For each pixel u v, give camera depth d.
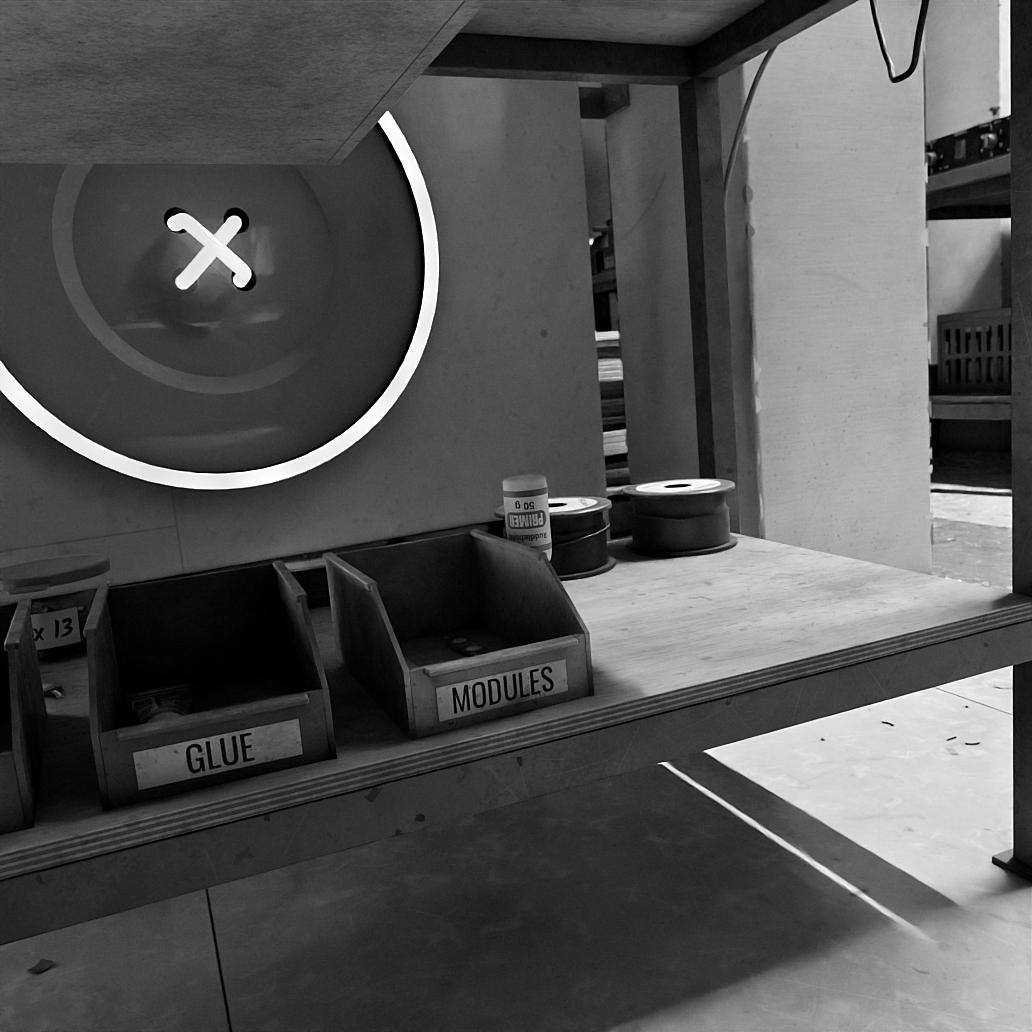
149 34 0.481
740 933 0.644
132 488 0.982
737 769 0.896
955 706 1.002
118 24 0.465
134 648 0.589
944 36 3.029
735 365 1.059
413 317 1.075
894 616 0.630
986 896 0.662
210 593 0.601
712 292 0.962
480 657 0.495
